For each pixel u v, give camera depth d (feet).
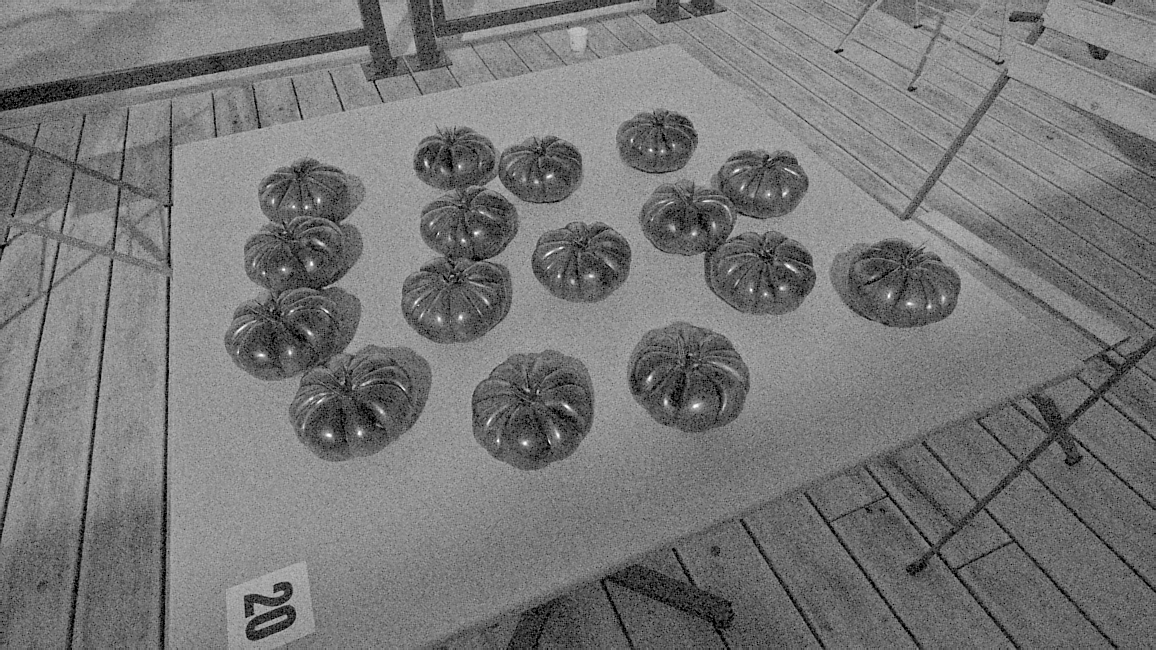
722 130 2.679
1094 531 4.040
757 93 7.976
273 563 1.446
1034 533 4.026
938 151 6.998
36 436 4.681
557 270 1.882
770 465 1.591
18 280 5.855
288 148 2.650
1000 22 9.256
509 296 2.022
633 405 1.724
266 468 1.614
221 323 1.966
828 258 2.115
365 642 1.327
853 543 4.005
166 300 5.642
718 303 1.982
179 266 2.153
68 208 6.599
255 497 1.560
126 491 4.356
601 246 1.933
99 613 3.806
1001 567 3.884
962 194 6.456
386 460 1.623
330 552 1.461
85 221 6.442
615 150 2.590
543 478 1.579
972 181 6.604
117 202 6.672
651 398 1.580
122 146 7.413
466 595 1.388
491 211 2.064
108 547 4.085
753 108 2.798
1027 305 3.241
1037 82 3.302
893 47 8.782
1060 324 3.150
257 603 1.385
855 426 1.664
